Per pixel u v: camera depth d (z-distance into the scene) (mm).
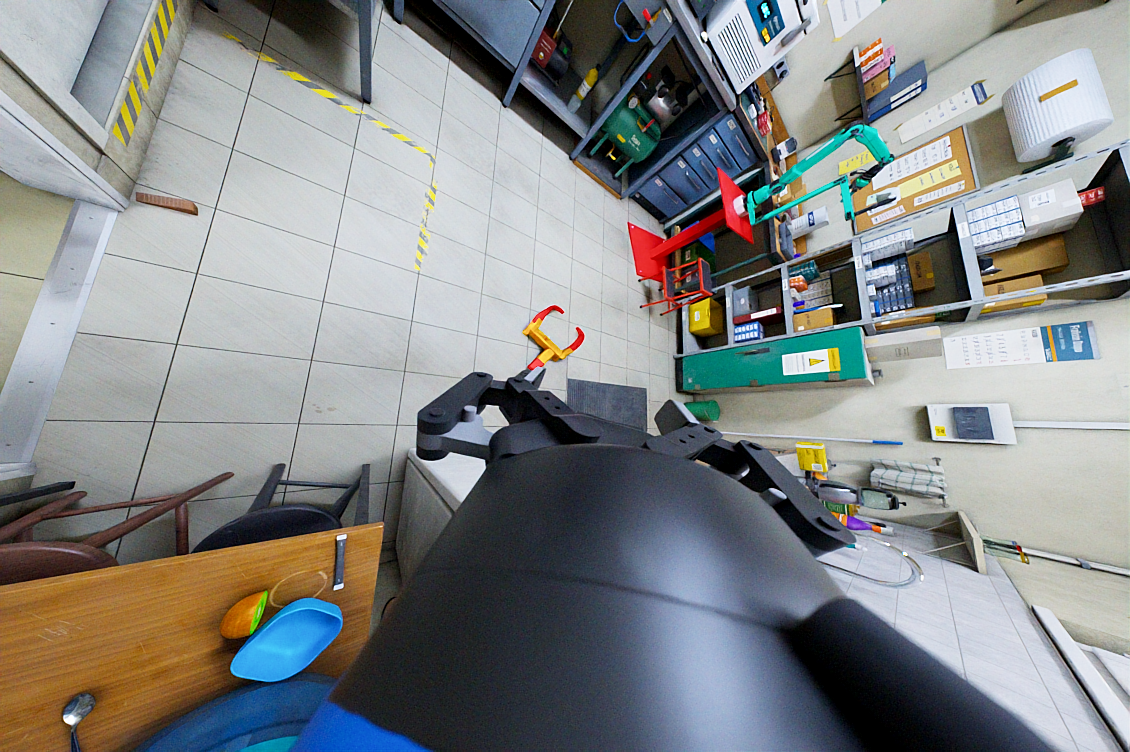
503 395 127
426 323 1232
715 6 1289
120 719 293
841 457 1807
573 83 1730
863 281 1577
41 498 656
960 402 1468
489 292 1440
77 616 284
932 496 1480
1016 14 1461
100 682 288
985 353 1425
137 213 781
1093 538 1162
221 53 916
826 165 2076
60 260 700
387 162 1198
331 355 1016
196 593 330
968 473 1422
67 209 715
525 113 1714
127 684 297
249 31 964
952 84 1632
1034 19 1437
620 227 2219
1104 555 1141
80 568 446
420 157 1288
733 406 2388
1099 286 1219
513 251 1558
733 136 1791
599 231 2049
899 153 1773
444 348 1270
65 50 638
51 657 273
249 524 562
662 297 2517
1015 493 1313
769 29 1283
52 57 618
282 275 956
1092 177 1262
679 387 2478
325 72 1090
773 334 2214
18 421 647
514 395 118
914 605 836
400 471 1115
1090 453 1189
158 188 808
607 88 1854
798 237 2141
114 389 731
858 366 1525
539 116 1786
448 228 1338
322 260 1028
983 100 1534
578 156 1923
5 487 603
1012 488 1321
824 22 1516
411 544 779
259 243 928
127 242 766
